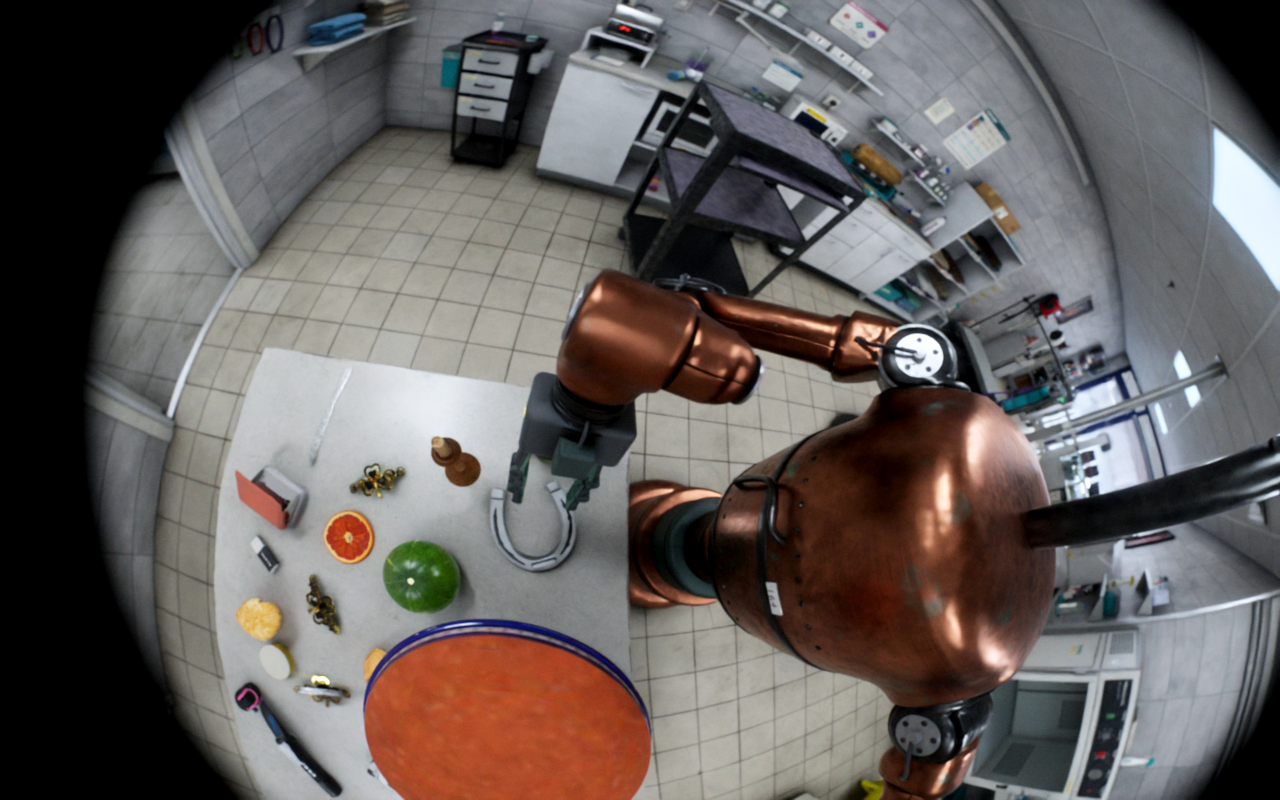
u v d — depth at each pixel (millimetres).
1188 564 1125
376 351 1001
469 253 1326
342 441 363
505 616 417
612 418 275
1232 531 873
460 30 767
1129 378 4495
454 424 476
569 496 405
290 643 202
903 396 375
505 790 148
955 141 1661
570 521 514
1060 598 1589
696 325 235
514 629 253
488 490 474
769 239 1386
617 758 213
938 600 221
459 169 1403
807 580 330
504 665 215
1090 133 1037
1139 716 596
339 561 307
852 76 1346
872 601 262
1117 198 1357
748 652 1360
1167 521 147
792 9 949
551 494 512
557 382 253
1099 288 2834
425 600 314
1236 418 787
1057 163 1537
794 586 345
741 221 1295
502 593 429
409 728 139
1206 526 1479
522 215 1537
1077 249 2358
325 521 313
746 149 895
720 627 1349
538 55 955
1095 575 1690
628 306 200
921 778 206
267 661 153
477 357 1231
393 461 405
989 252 2417
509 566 450
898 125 1646
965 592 214
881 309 3134
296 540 273
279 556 245
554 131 1358
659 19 907
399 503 392
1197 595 717
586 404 256
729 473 1648
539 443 272
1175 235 846
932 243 2298
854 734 1421
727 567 485
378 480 369
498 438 508
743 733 1177
